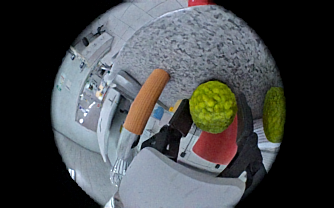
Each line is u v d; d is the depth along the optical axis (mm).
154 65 81
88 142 539
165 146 55
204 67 53
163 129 72
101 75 1586
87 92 3244
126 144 65
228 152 51
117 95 632
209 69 52
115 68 112
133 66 95
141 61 78
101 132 630
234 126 66
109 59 1077
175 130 69
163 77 85
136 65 90
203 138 98
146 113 78
